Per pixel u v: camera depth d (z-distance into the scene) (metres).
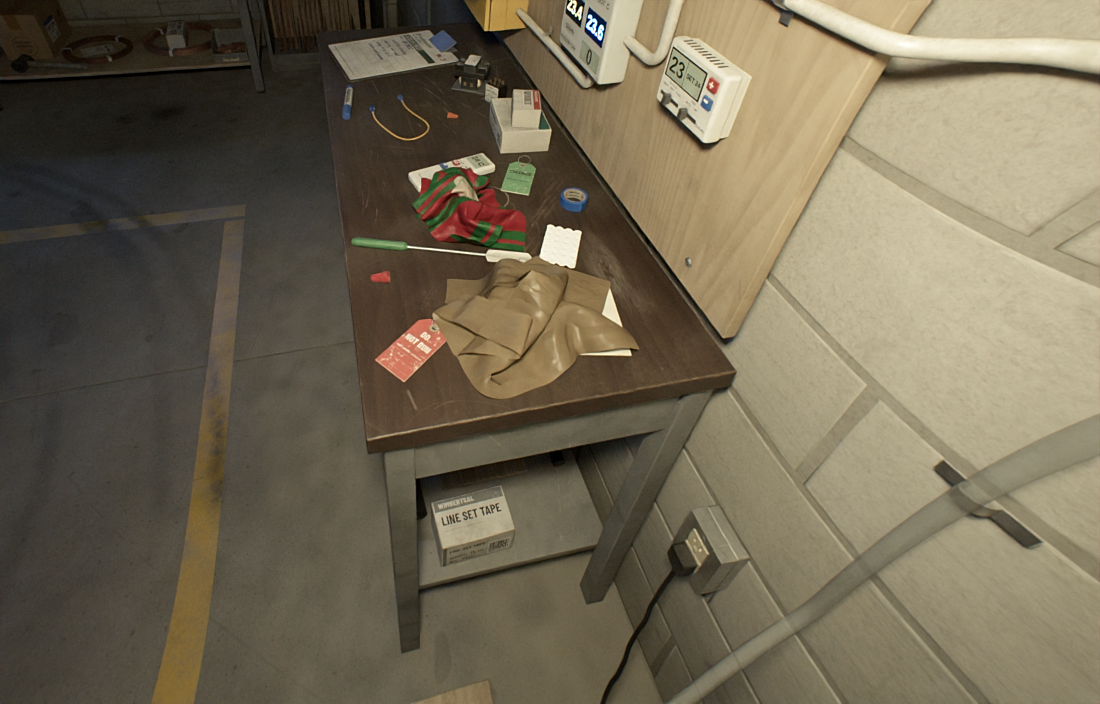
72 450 1.586
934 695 0.659
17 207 2.373
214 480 1.522
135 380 1.752
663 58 0.776
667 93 0.729
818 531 0.721
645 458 0.944
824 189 0.635
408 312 0.832
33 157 2.648
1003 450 0.531
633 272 0.903
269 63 3.445
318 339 1.875
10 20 2.888
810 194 0.599
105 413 1.668
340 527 1.436
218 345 1.854
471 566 1.176
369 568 1.368
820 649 0.770
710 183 0.728
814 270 0.661
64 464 1.558
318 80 3.290
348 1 3.584
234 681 1.225
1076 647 0.547
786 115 0.597
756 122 0.639
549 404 0.722
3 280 2.063
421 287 0.871
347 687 1.213
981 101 0.496
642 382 0.749
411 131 1.220
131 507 1.472
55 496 1.498
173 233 2.265
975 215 0.509
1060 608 0.543
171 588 1.341
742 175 0.670
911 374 0.575
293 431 1.629
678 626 1.090
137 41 3.219
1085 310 0.471
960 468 0.562
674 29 0.747
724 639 0.959
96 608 1.325
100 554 1.397
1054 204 0.471
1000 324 0.508
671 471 1.030
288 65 3.353
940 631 0.627
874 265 0.590
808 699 0.816
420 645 1.260
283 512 1.462
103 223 2.304
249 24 2.919
